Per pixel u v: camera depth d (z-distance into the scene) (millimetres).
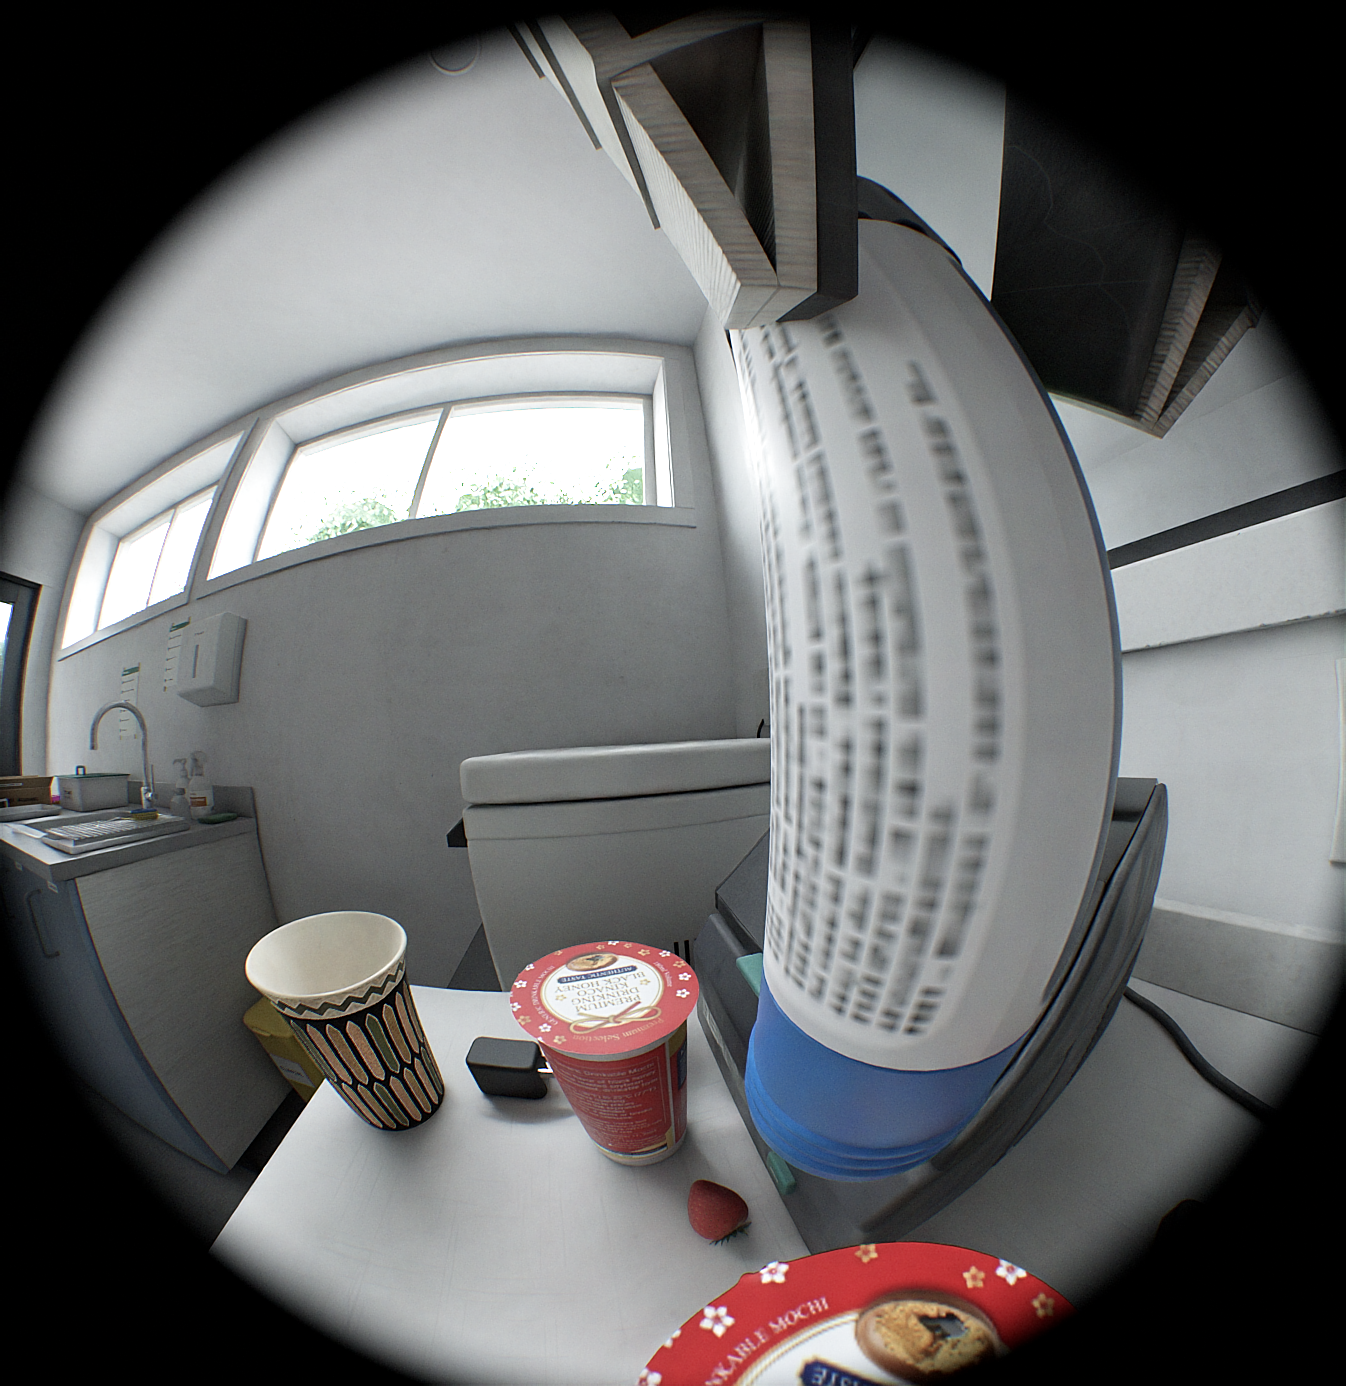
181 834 260
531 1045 138
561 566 812
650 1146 81
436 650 728
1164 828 62
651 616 861
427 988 197
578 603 819
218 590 484
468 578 753
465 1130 82
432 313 535
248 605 543
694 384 944
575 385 1000
